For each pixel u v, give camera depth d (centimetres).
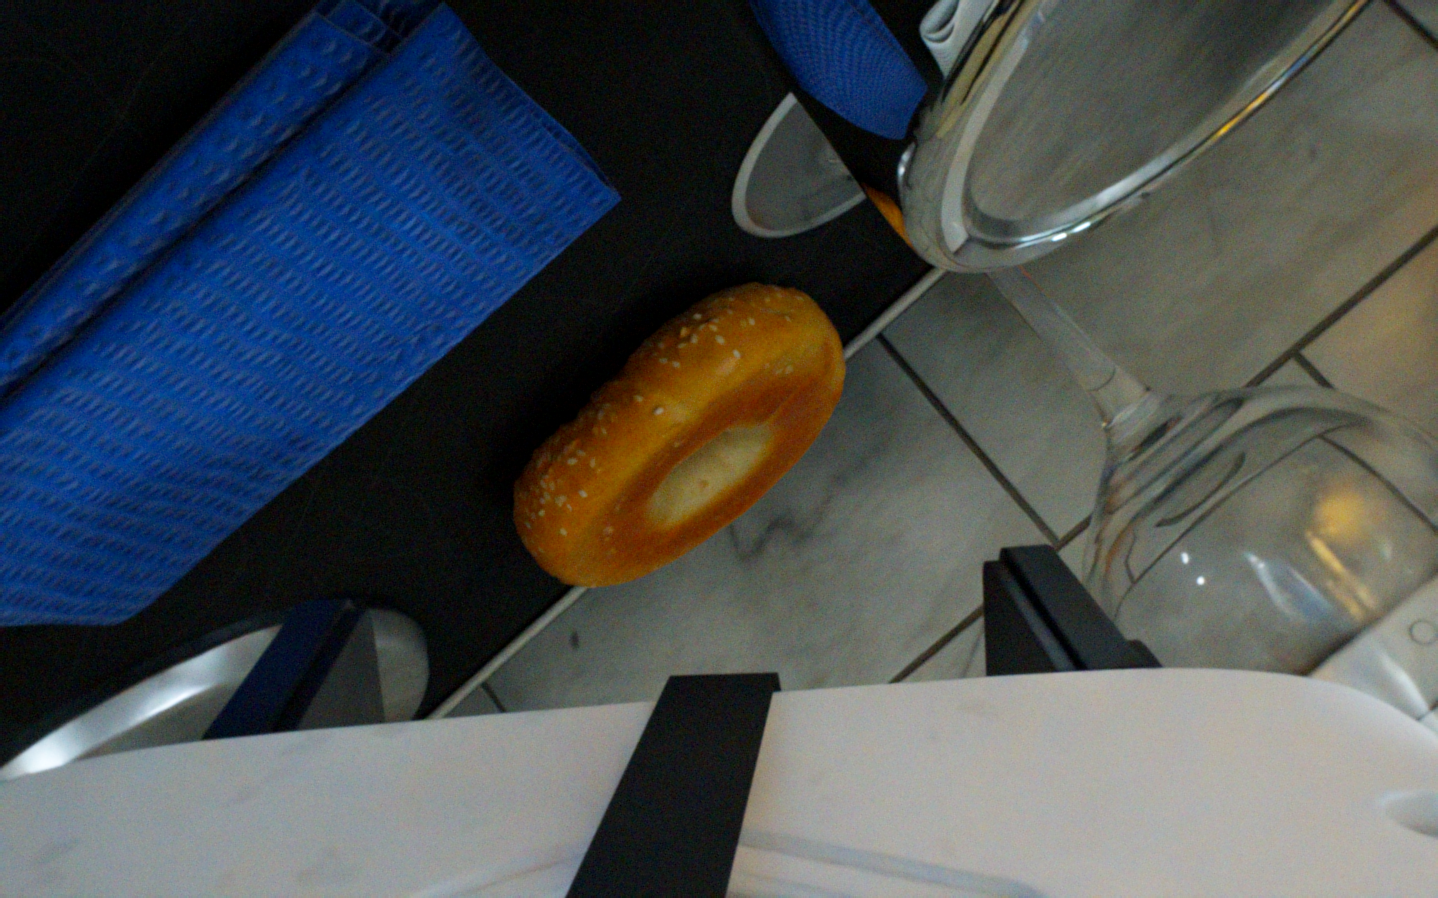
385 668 38.5
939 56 16.3
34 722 32.0
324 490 31.9
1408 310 40.2
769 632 44.7
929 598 43.3
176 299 21.6
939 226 18.8
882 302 43.9
